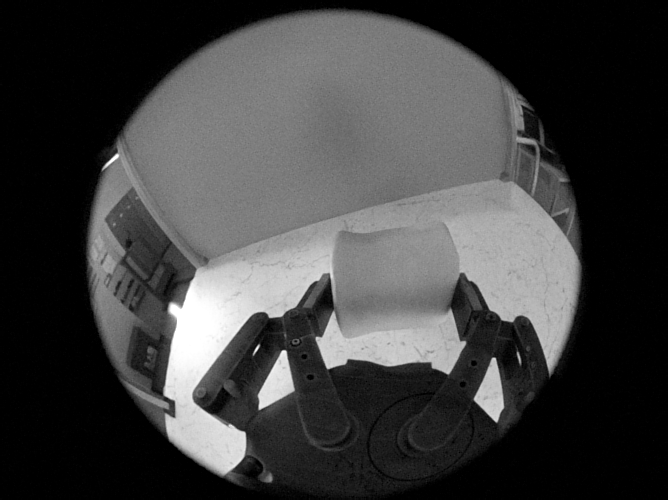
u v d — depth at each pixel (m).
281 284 0.450
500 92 0.248
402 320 0.105
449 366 0.232
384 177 0.490
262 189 0.482
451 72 0.256
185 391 0.294
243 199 0.494
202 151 0.373
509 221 0.363
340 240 0.114
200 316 0.454
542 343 0.164
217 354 0.357
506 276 0.285
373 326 0.108
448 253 0.093
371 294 0.100
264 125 0.363
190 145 0.351
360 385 0.054
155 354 1.055
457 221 0.421
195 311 0.474
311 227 0.569
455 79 0.270
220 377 0.057
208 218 0.518
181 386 0.304
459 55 0.199
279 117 0.356
